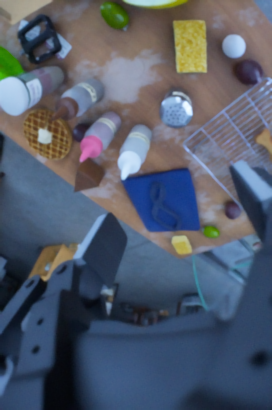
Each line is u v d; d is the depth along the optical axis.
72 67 0.382
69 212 2.482
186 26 0.261
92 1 0.269
